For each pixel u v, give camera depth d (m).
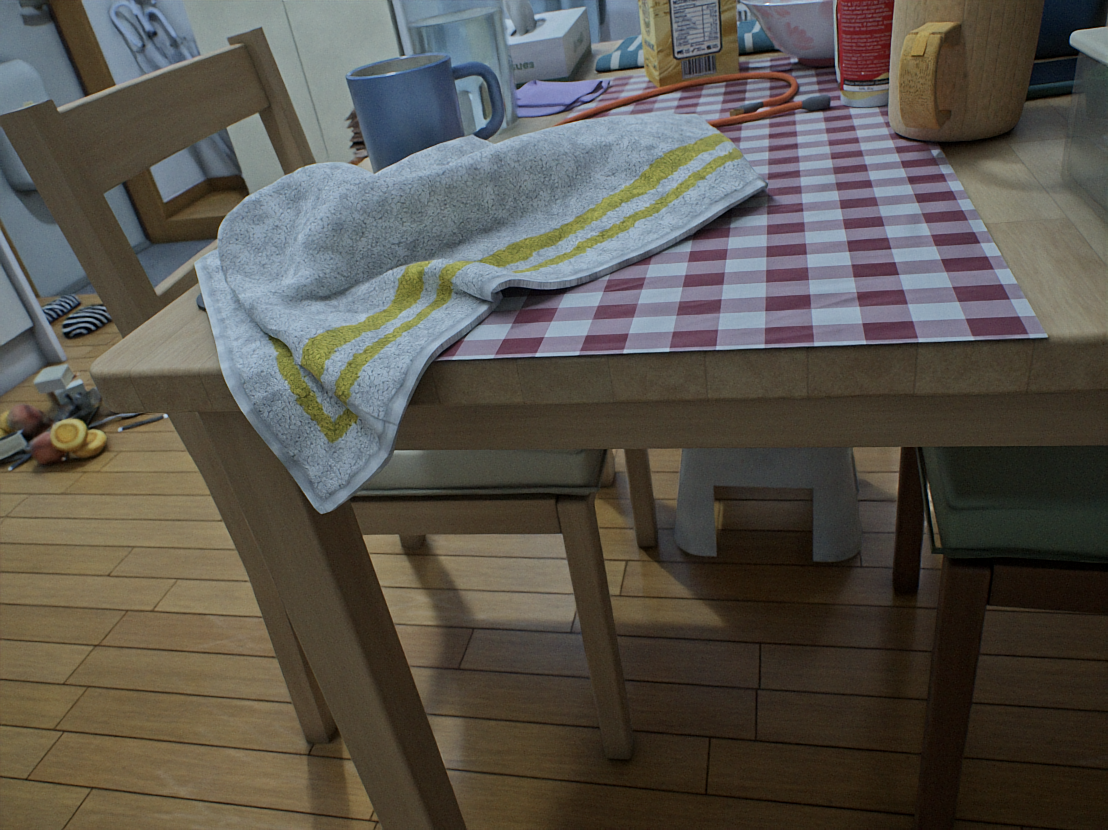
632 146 0.528
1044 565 0.647
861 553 1.235
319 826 0.995
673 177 0.514
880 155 0.557
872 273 0.408
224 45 3.074
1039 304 0.360
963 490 0.639
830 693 1.040
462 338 0.419
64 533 1.615
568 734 1.049
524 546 1.368
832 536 1.214
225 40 3.063
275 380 0.422
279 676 1.210
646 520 1.289
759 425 0.445
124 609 1.393
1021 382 0.349
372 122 0.638
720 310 0.400
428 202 0.483
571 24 0.971
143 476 1.751
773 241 0.462
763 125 0.665
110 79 3.223
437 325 0.426
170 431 1.902
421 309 0.447
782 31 0.782
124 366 0.459
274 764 1.081
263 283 0.484
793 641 1.117
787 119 0.669
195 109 0.915
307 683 1.033
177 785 1.077
